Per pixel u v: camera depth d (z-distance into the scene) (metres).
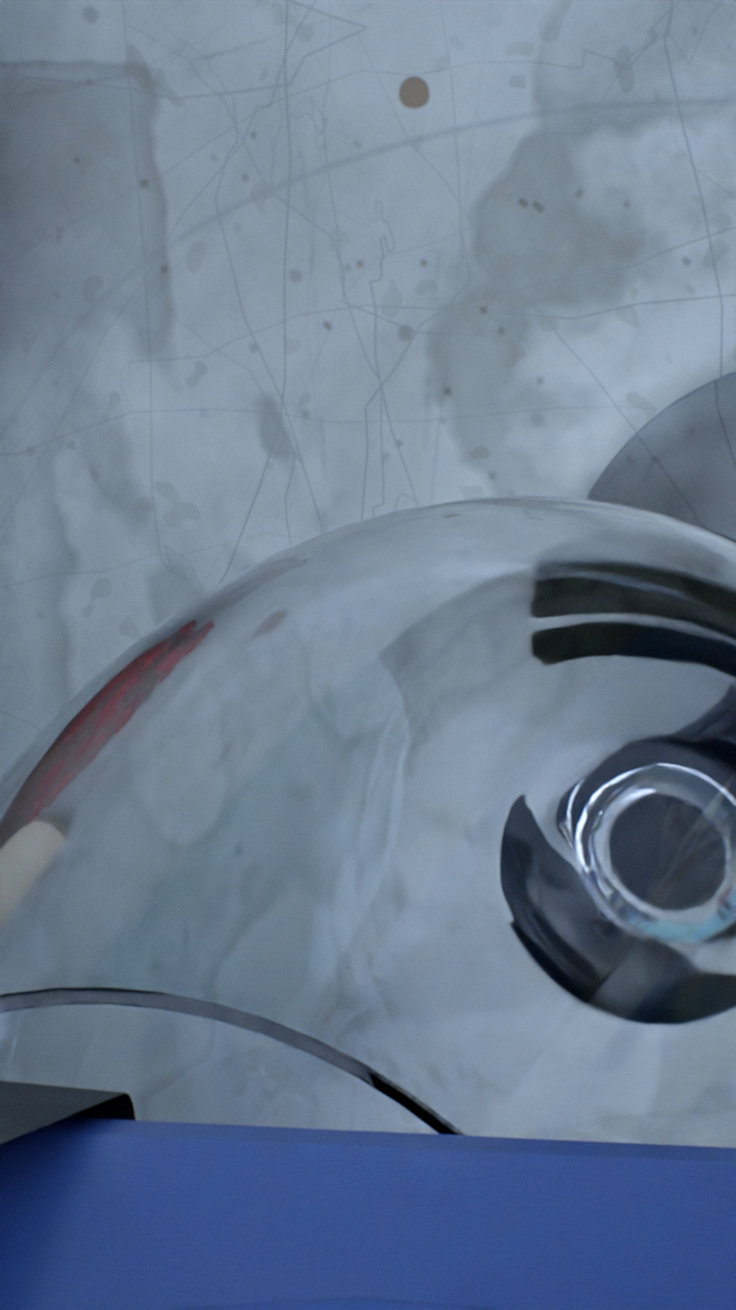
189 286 0.385
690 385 0.368
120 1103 0.130
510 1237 0.113
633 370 0.370
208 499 0.390
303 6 0.373
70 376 0.393
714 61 0.359
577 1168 0.121
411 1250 0.111
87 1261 0.108
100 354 0.391
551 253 0.370
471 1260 0.110
